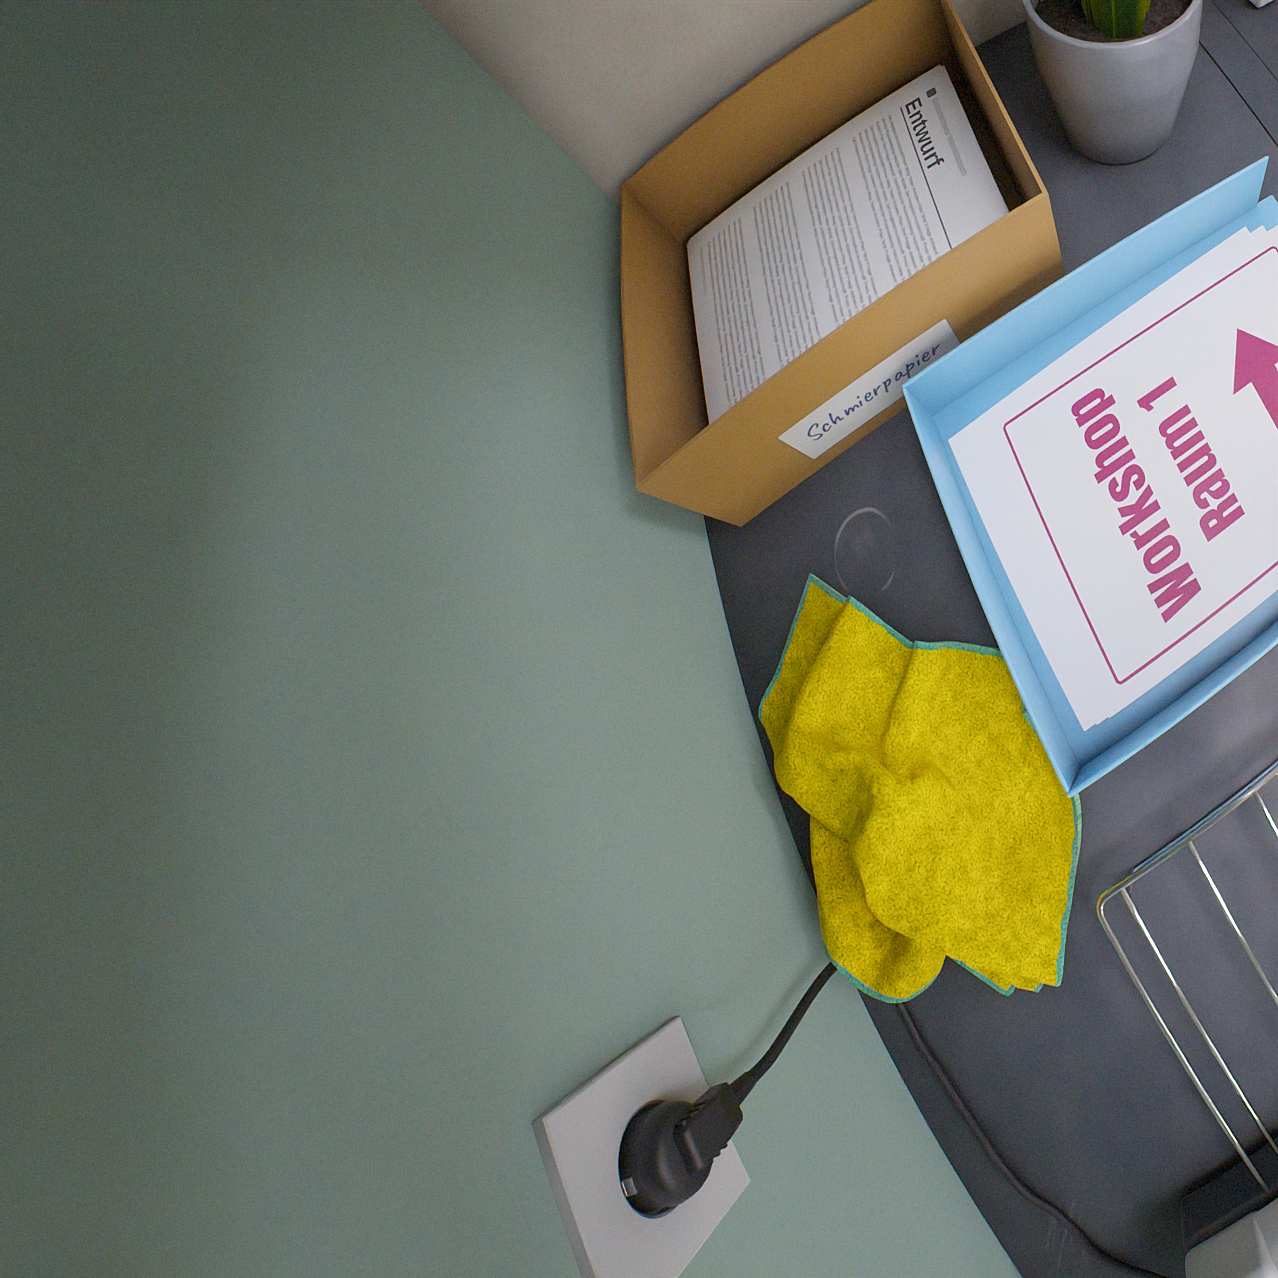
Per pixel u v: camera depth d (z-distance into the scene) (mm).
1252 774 349
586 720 199
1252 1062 281
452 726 123
